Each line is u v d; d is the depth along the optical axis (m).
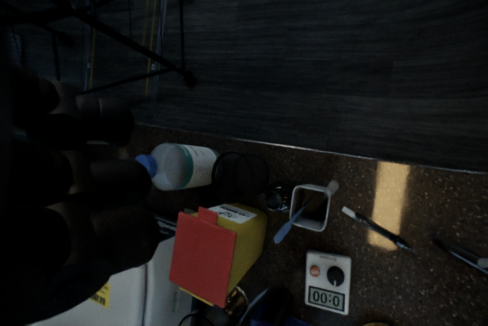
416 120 1.161
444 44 1.131
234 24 1.523
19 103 0.071
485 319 0.394
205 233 0.359
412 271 0.417
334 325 0.465
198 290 0.364
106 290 0.415
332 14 1.301
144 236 0.066
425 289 0.412
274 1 1.423
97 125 0.085
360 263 0.447
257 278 0.525
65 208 0.059
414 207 0.414
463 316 0.400
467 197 0.392
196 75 1.634
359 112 1.254
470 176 0.391
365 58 1.242
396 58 1.191
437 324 0.410
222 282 0.348
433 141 1.139
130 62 1.865
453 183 0.397
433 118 1.139
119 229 0.063
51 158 0.067
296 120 1.378
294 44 1.380
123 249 0.062
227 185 0.551
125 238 0.063
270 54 1.435
